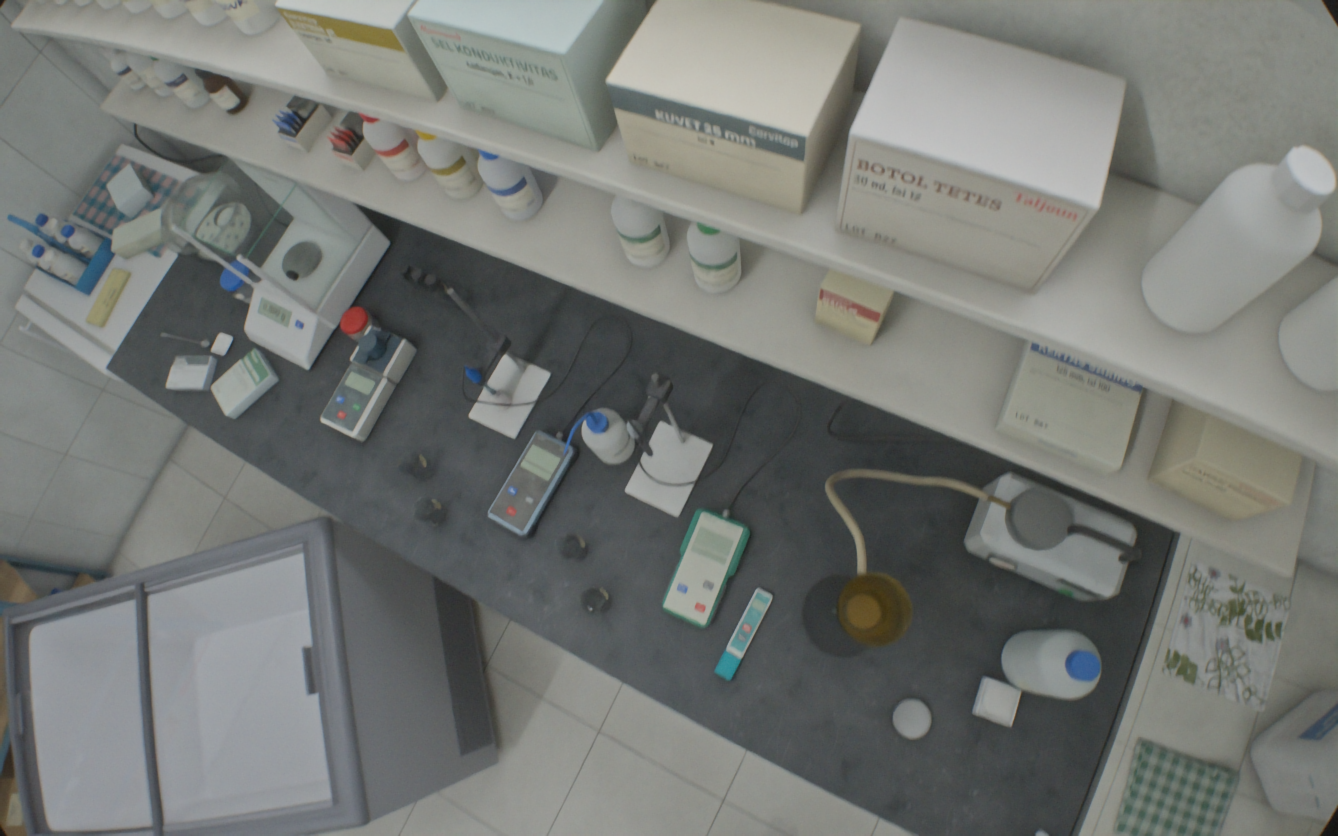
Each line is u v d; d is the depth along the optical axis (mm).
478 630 2039
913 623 1060
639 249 842
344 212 1282
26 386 1811
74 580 2186
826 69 491
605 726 1900
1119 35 431
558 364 1297
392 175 1003
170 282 1526
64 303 1615
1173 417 708
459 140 667
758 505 1156
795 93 488
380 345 1283
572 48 515
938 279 532
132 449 2249
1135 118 484
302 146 1035
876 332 790
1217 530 680
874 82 457
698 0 532
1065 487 1088
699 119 512
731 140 518
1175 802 907
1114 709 972
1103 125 421
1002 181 423
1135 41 428
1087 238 524
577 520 1195
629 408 1247
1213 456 613
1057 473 728
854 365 802
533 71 548
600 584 1153
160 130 1152
